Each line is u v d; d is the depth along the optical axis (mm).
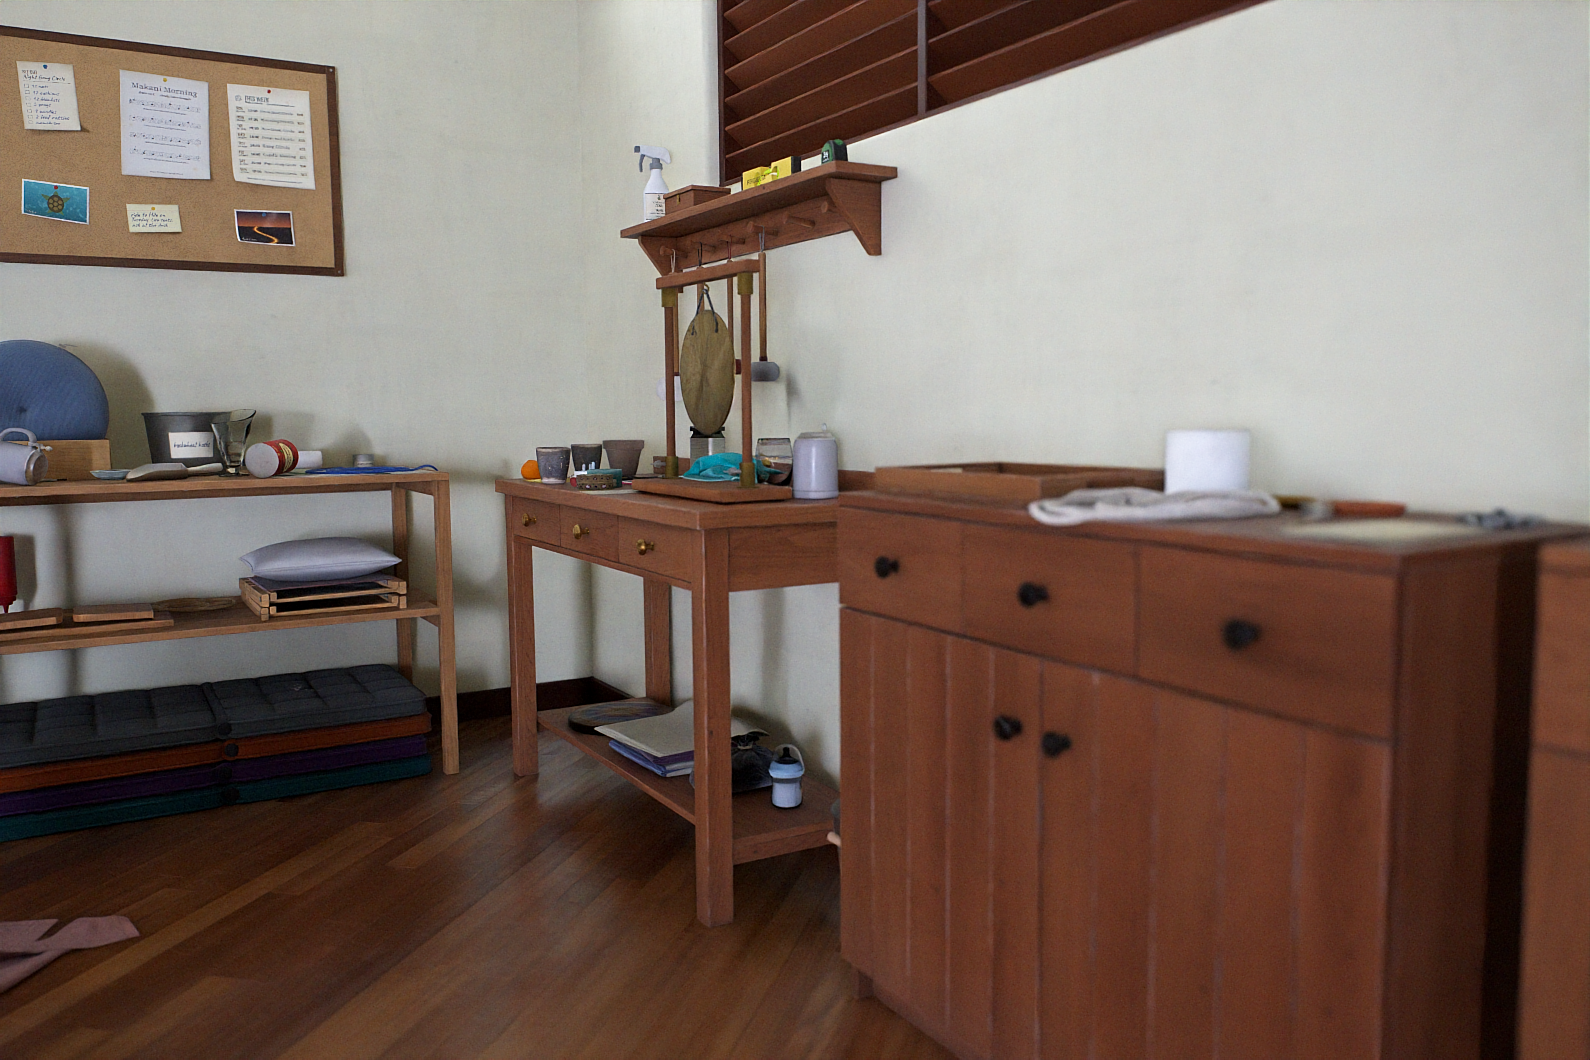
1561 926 1121
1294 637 1264
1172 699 1410
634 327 3703
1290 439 1740
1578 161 1393
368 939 2327
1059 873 1591
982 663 1703
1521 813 1303
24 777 2873
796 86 2980
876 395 2620
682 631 3526
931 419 2459
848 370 2708
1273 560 1282
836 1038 1948
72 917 2440
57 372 3095
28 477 2875
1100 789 1518
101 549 3398
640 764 2861
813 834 2476
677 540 2397
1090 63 2040
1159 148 1917
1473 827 1259
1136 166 1959
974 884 1746
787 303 2919
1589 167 1383
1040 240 2159
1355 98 1625
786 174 2677
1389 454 1611
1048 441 2169
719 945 2287
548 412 4012
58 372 3096
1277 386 1754
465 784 3279
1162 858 1436
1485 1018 1297
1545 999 1137
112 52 3313
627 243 3713
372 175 3683
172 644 3505
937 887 1823
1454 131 1514
